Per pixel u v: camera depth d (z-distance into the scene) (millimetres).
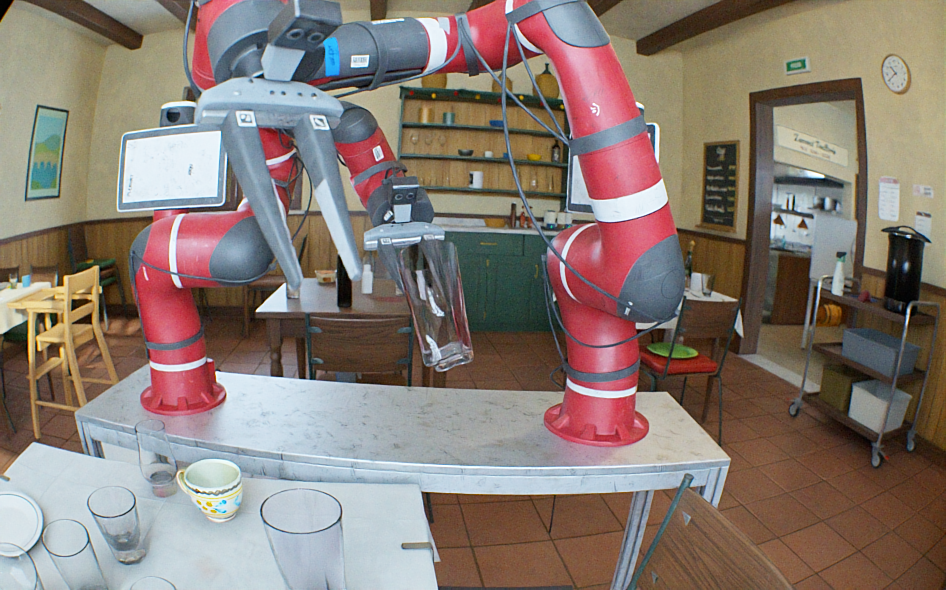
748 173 4202
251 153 320
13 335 2098
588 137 635
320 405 1029
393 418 999
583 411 954
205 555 546
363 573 578
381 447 875
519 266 4757
